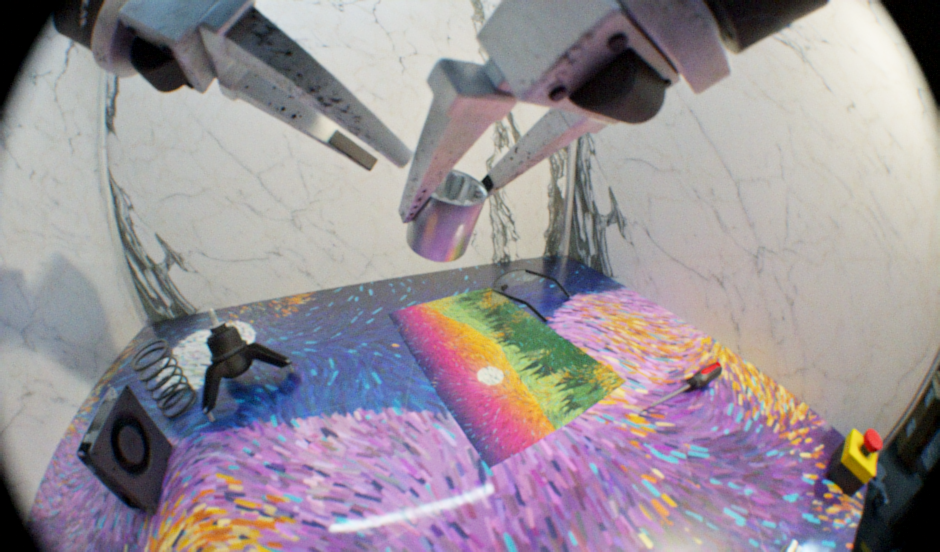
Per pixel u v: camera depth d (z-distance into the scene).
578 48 0.052
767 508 0.152
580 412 0.344
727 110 0.327
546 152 0.142
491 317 0.569
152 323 0.507
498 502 0.242
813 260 0.245
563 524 0.213
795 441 0.209
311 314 0.582
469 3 0.499
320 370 0.420
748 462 0.217
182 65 0.053
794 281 0.285
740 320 0.400
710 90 0.341
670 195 0.514
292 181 0.563
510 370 0.427
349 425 0.328
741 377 0.354
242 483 0.223
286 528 0.191
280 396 0.360
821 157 0.188
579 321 0.551
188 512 0.162
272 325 0.537
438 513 0.231
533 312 0.587
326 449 0.290
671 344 0.463
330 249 0.665
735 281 0.404
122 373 0.318
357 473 0.266
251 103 0.108
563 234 0.890
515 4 0.056
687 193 0.472
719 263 0.434
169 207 0.445
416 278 0.753
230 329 0.341
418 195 0.137
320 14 0.404
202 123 0.408
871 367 0.133
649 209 0.579
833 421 0.191
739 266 0.392
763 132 0.276
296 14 0.381
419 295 0.662
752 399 0.306
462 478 0.269
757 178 0.318
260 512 0.198
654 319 0.546
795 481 0.159
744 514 0.161
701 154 0.415
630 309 0.588
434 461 0.288
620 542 0.185
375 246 0.706
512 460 0.288
